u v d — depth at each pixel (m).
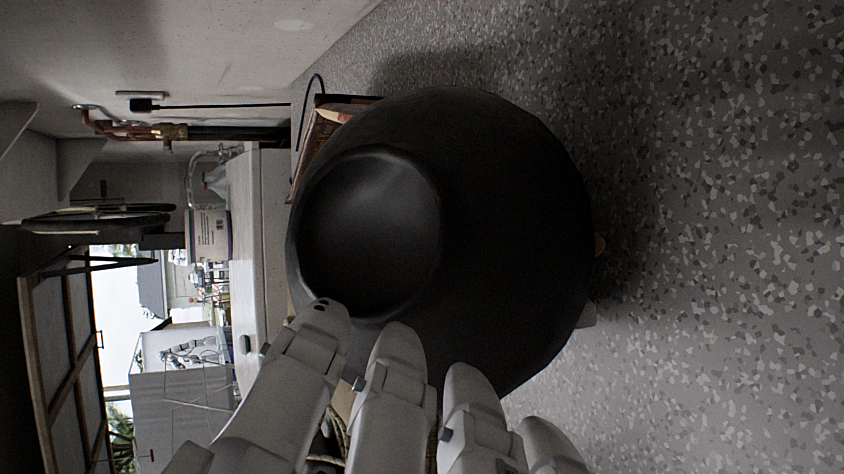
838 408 0.132
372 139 0.197
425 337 0.181
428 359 0.185
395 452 0.084
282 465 0.068
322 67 0.664
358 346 0.193
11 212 1.209
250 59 0.691
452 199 0.174
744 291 0.163
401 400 0.099
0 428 3.047
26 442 3.527
